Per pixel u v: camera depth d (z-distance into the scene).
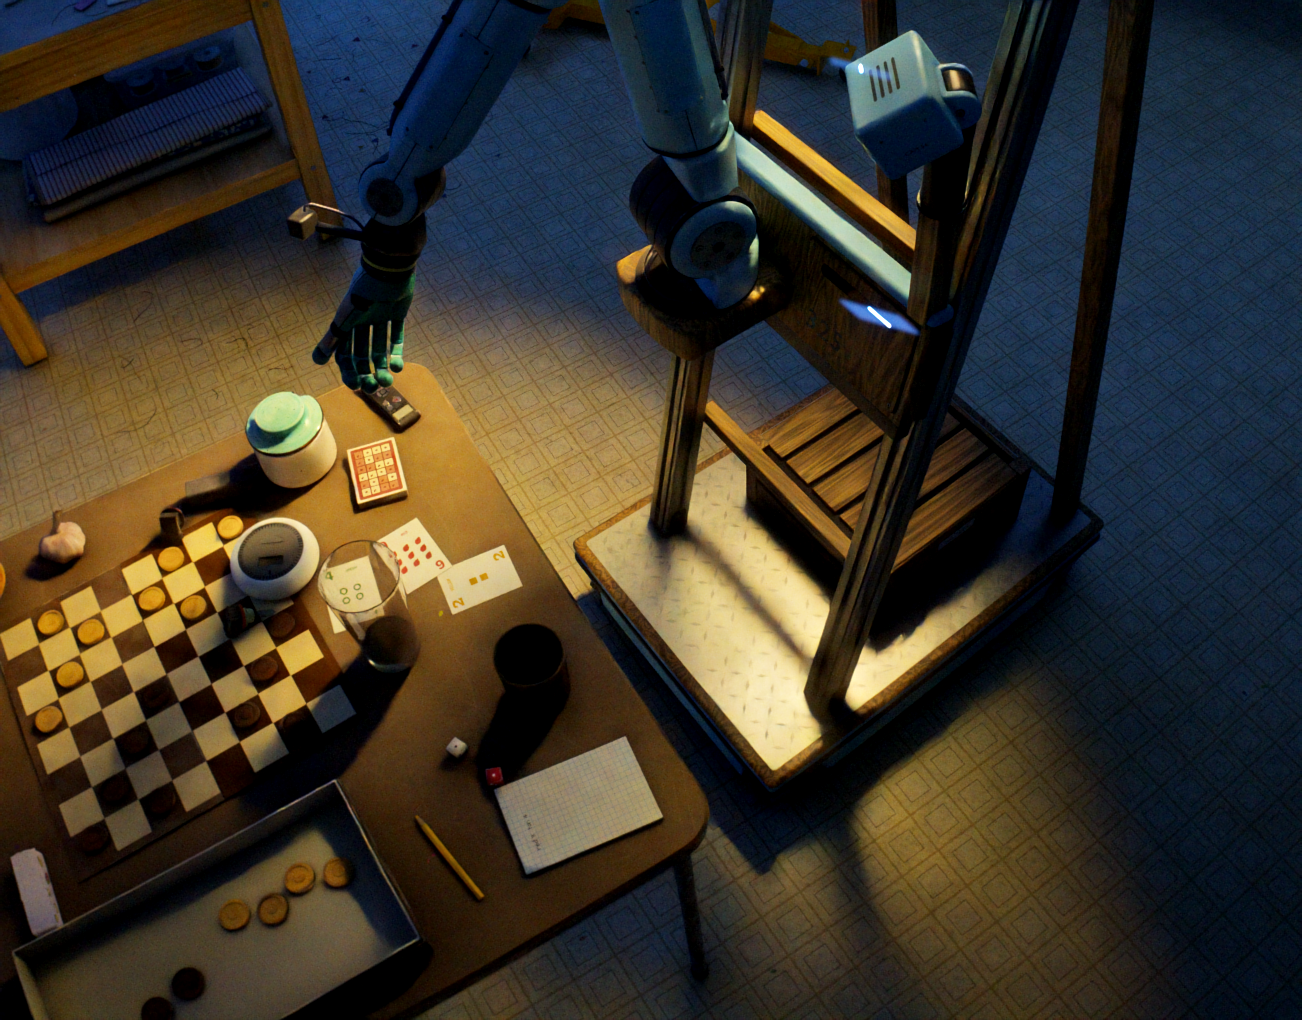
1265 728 1.898
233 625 1.277
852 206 1.485
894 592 1.865
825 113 3.206
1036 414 2.440
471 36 1.117
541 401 2.475
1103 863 1.739
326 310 2.666
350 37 3.504
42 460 2.324
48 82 2.208
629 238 2.846
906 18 3.553
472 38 1.118
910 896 1.712
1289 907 1.660
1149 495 2.279
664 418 1.902
